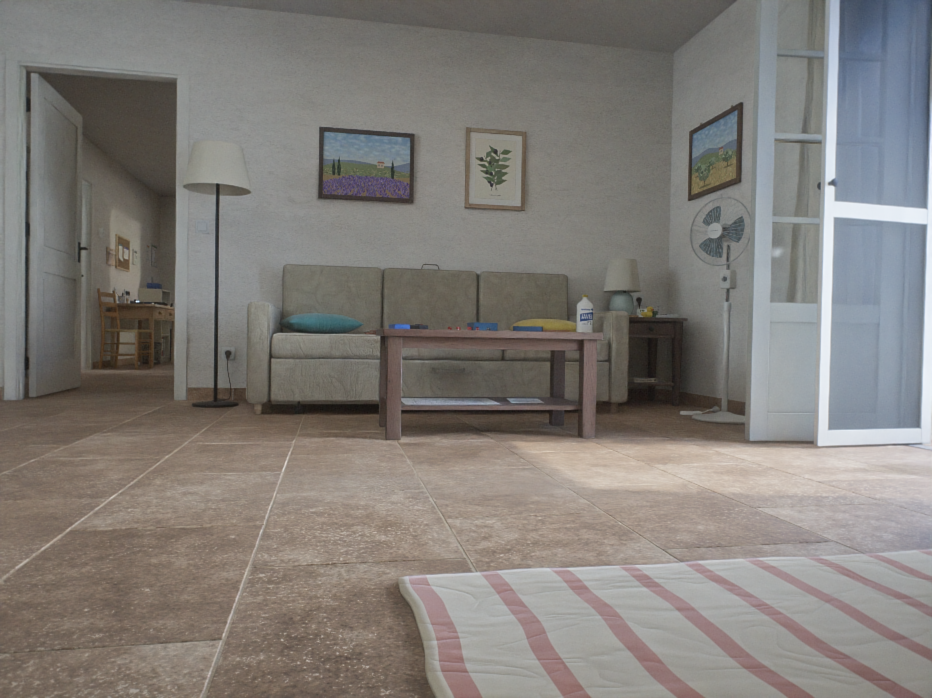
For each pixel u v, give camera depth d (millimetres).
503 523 1628
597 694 839
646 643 983
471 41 4764
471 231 4794
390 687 859
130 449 2555
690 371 4754
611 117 4972
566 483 2092
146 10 4361
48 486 1928
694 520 1686
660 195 5059
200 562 1313
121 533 1492
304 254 4581
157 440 2778
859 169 2908
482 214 4806
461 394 3890
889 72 2940
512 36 4819
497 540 1490
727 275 3798
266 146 4519
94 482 1989
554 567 1321
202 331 4469
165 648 954
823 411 2873
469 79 4768
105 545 1407
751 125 4096
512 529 1578
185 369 4443
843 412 3035
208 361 4480
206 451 2542
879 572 1302
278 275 4552
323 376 3741
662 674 893
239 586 1192
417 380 3840
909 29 3072
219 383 4496
